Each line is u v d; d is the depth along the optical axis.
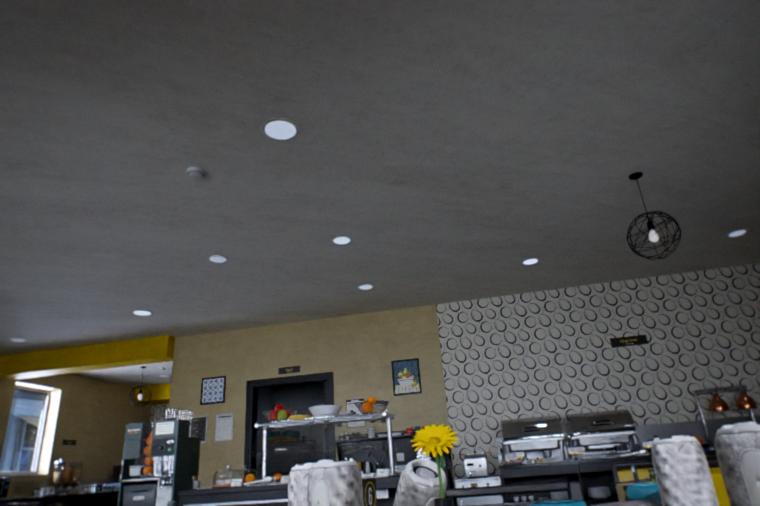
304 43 2.484
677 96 3.040
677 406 5.586
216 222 4.128
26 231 4.052
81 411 9.077
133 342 7.151
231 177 3.534
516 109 3.058
